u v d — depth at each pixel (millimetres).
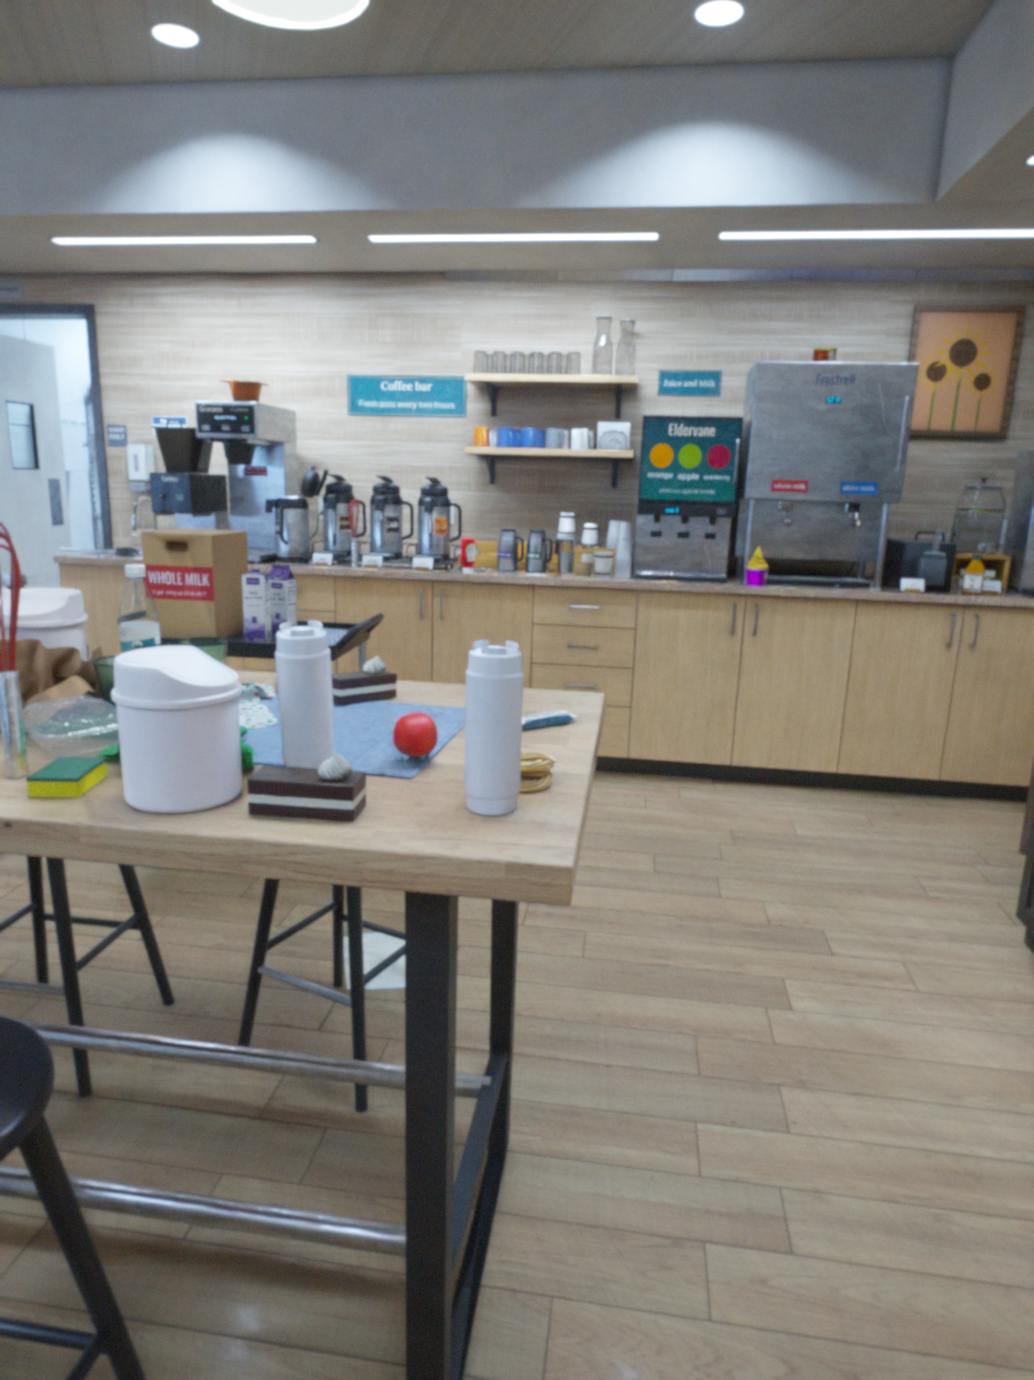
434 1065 1005
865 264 3916
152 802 957
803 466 3703
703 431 3724
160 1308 1421
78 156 3446
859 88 3017
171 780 951
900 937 2676
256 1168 1714
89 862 3024
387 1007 2246
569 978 2402
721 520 3964
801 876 3078
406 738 1116
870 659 3765
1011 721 3739
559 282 4225
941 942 2653
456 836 927
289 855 906
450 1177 1067
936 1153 1804
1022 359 4014
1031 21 2329
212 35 2968
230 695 972
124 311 4561
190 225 3612
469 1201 1306
